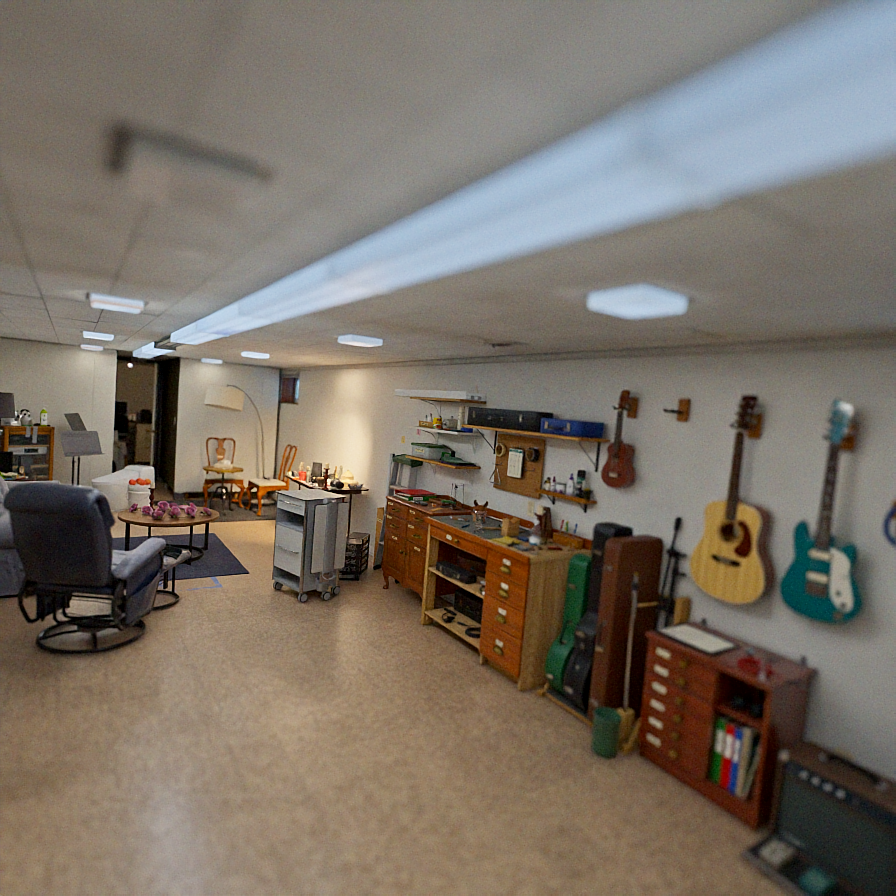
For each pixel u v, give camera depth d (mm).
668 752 2749
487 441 4529
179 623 4080
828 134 740
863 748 2419
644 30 675
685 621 3090
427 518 4355
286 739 2802
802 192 1080
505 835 2283
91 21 744
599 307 2090
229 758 2620
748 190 1091
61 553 3336
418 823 2309
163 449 9703
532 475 4167
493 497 4579
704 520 2926
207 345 5890
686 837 2356
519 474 4227
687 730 2669
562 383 3972
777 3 616
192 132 1041
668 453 3251
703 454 3071
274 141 1049
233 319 3098
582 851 2232
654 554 3147
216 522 7327
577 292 2072
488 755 2809
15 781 2357
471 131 952
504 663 3576
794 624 2663
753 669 2472
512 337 3396
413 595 5114
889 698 2349
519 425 3980
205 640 3837
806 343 2635
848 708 2470
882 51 591
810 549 2509
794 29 653
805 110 691
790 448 2701
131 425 11886
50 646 3567
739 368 2920
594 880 2095
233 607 4470
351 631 4193
